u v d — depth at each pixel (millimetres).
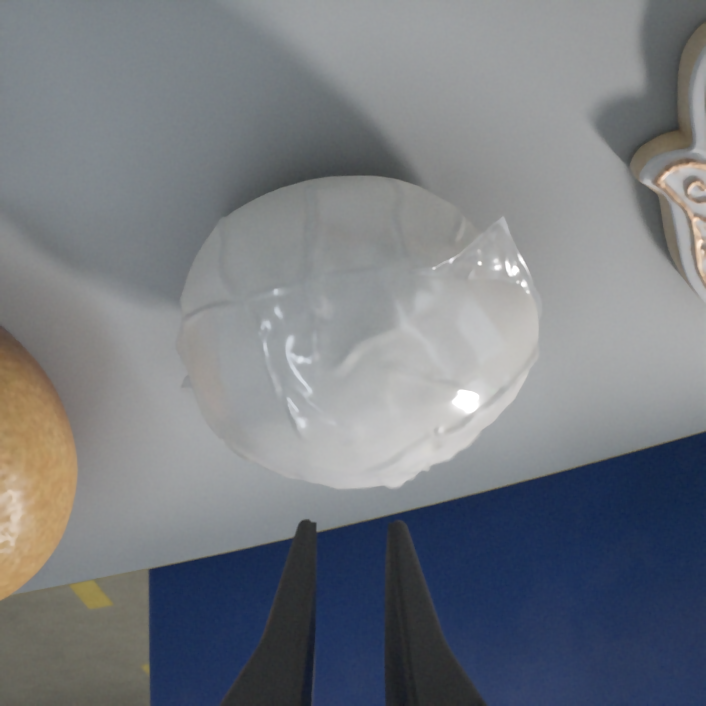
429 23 201
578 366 267
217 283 194
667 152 215
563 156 224
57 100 208
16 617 1577
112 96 208
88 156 218
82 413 271
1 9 192
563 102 214
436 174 226
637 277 248
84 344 254
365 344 186
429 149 221
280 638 135
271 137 217
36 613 1568
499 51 206
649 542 365
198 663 378
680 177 218
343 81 209
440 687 128
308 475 213
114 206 227
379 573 385
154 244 235
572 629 351
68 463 243
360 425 195
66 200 225
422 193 202
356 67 207
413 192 200
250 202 207
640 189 230
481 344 196
